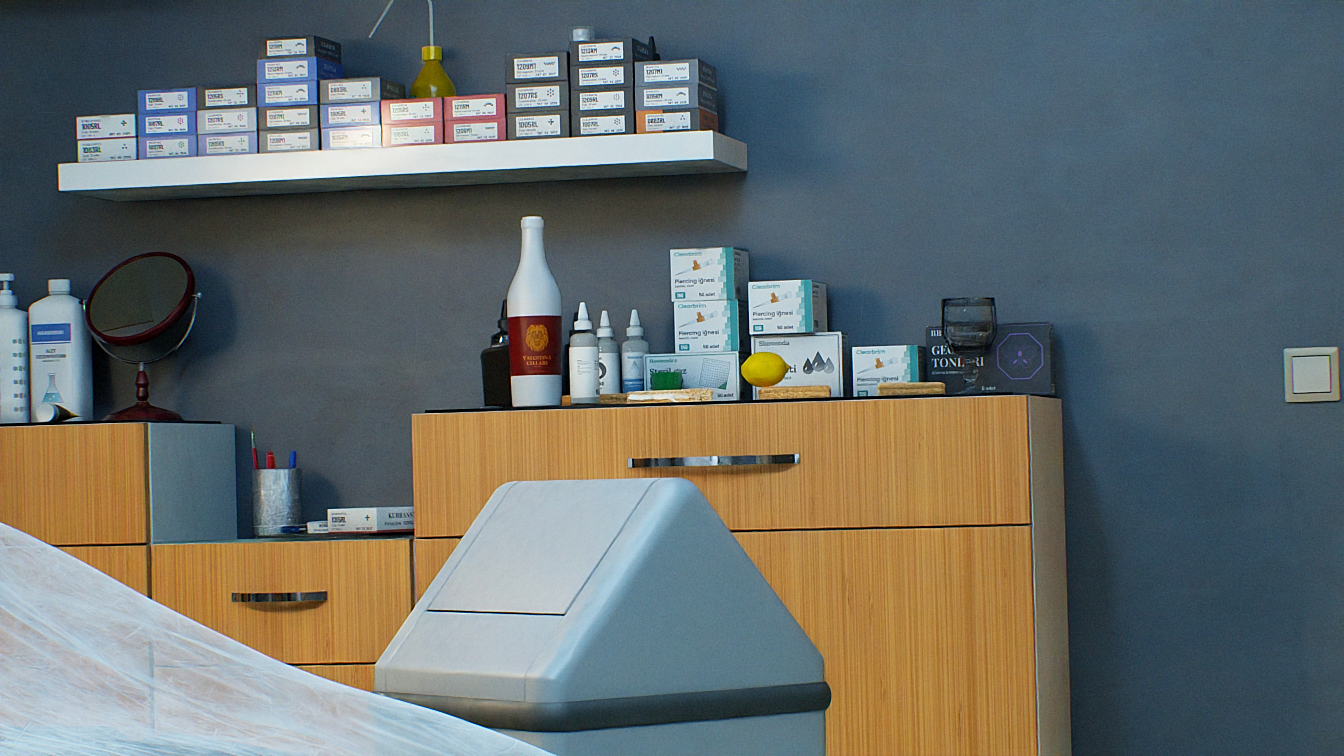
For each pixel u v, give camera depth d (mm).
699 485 4861
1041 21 5146
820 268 5224
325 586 4996
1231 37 5076
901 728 4785
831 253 5220
